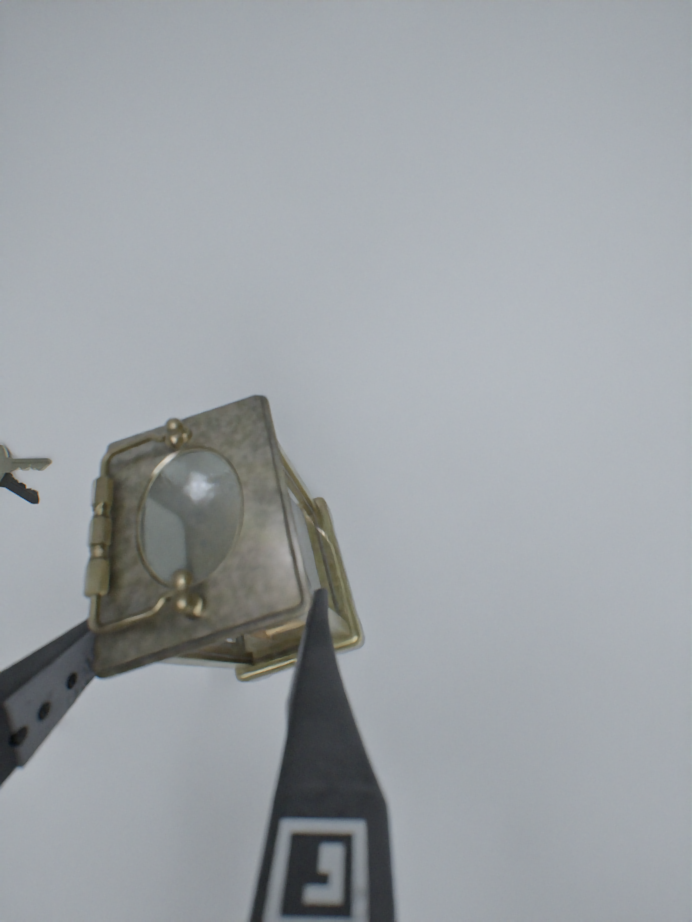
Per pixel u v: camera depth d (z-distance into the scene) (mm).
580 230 277
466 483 257
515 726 233
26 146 329
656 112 285
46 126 330
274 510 120
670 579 238
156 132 320
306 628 109
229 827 238
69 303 303
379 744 238
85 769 250
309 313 285
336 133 305
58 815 247
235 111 317
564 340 266
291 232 296
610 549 243
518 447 257
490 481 256
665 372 257
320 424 271
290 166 305
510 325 270
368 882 51
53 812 248
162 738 249
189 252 301
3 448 283
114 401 287
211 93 321
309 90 314
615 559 242
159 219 307
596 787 225
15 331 303
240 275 294
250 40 326
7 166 327
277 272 292
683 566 238
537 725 232
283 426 273
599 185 280
